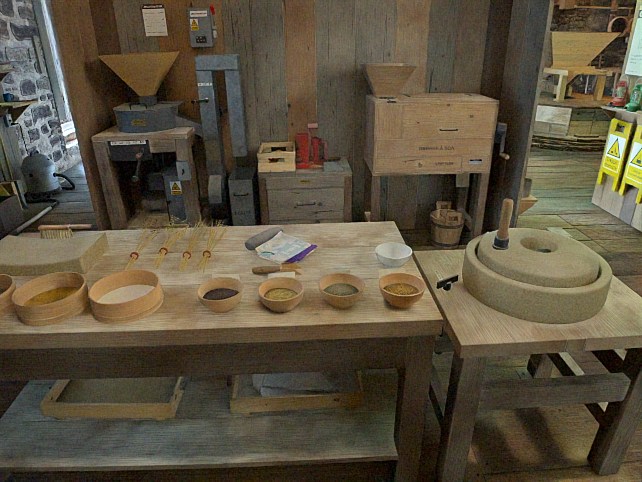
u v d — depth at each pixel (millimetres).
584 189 4570
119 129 2820
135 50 3003
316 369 1290
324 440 1526
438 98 2889
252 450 1492
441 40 3062
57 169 5443
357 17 2977
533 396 1402
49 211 4233
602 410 1572
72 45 2595
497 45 3032
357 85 3169
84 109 2739
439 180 3504
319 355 1268
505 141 3133
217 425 1592
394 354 1279
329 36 3023
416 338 1258
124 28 2940
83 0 2730
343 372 1814
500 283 1372
